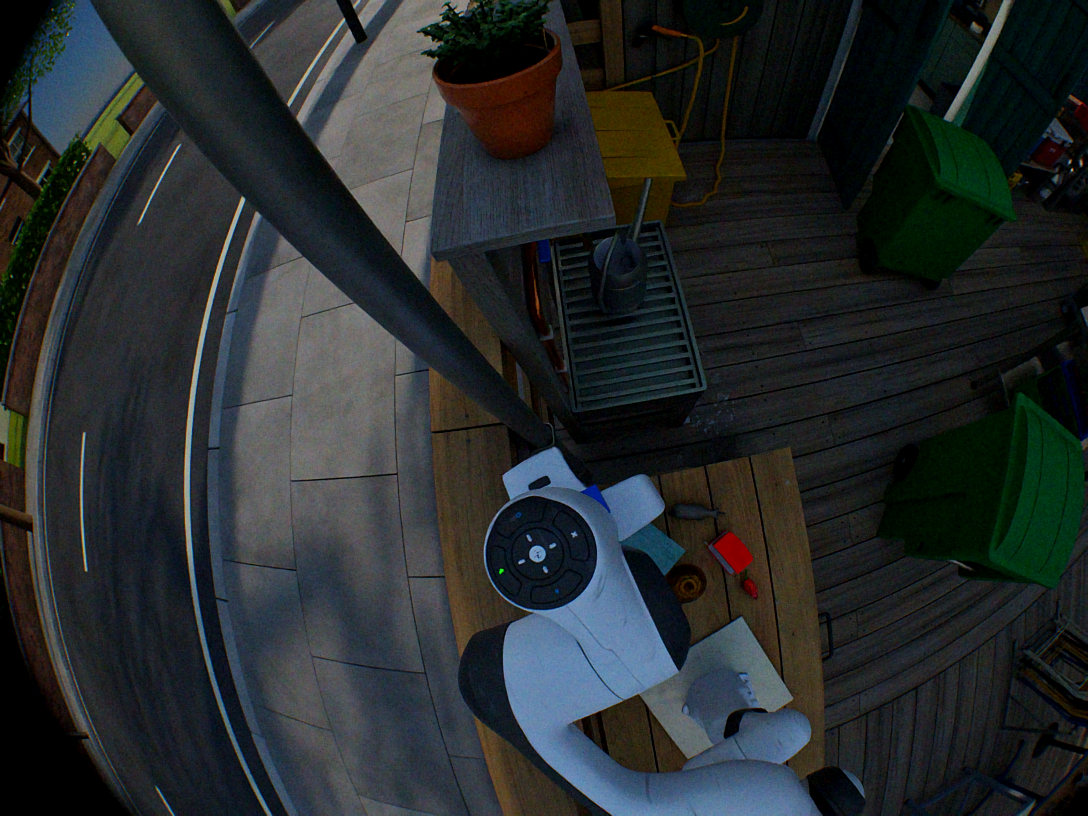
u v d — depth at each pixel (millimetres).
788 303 1809
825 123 2001
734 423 1648
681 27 1468
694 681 823
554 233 411
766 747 463
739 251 1917
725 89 1826
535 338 749
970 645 1128
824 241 1914
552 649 239
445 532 583
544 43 340
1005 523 701
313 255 181
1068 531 605
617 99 1633
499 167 434
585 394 1284
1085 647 625
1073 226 1905
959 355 1649
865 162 1659
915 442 1537
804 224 1955
